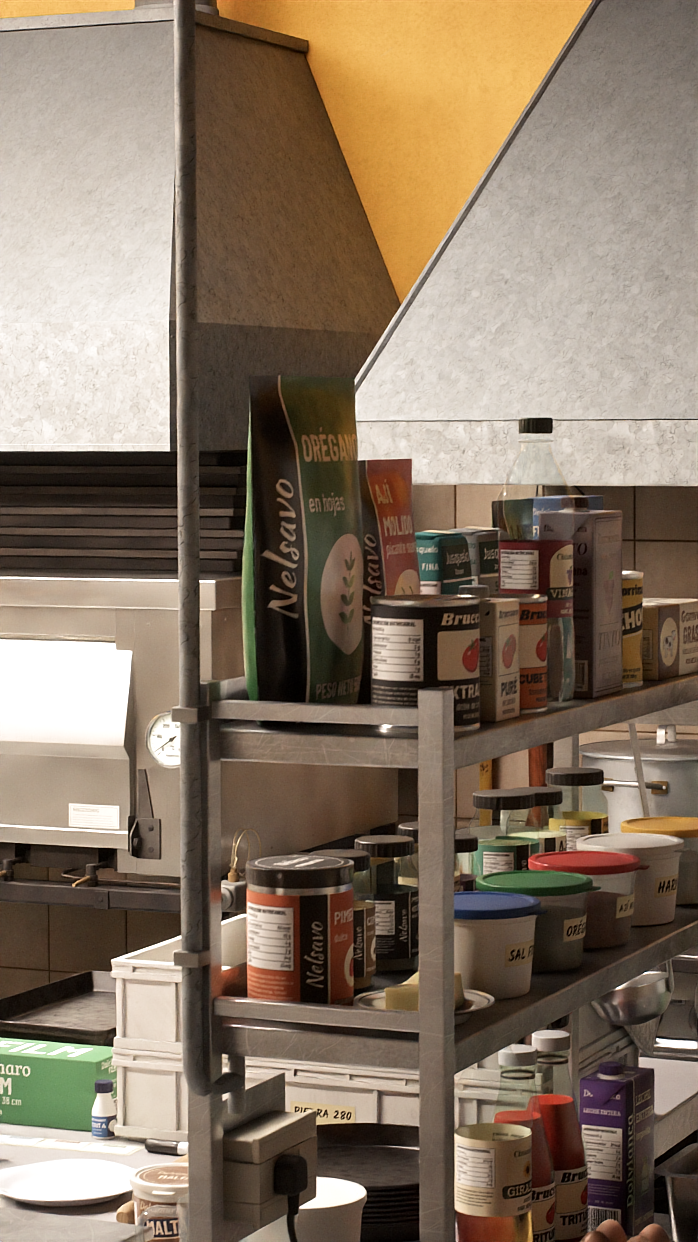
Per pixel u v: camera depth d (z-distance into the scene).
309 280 6.043
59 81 5.952
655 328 5.249
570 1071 3.650
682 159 5.485
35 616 5.638
